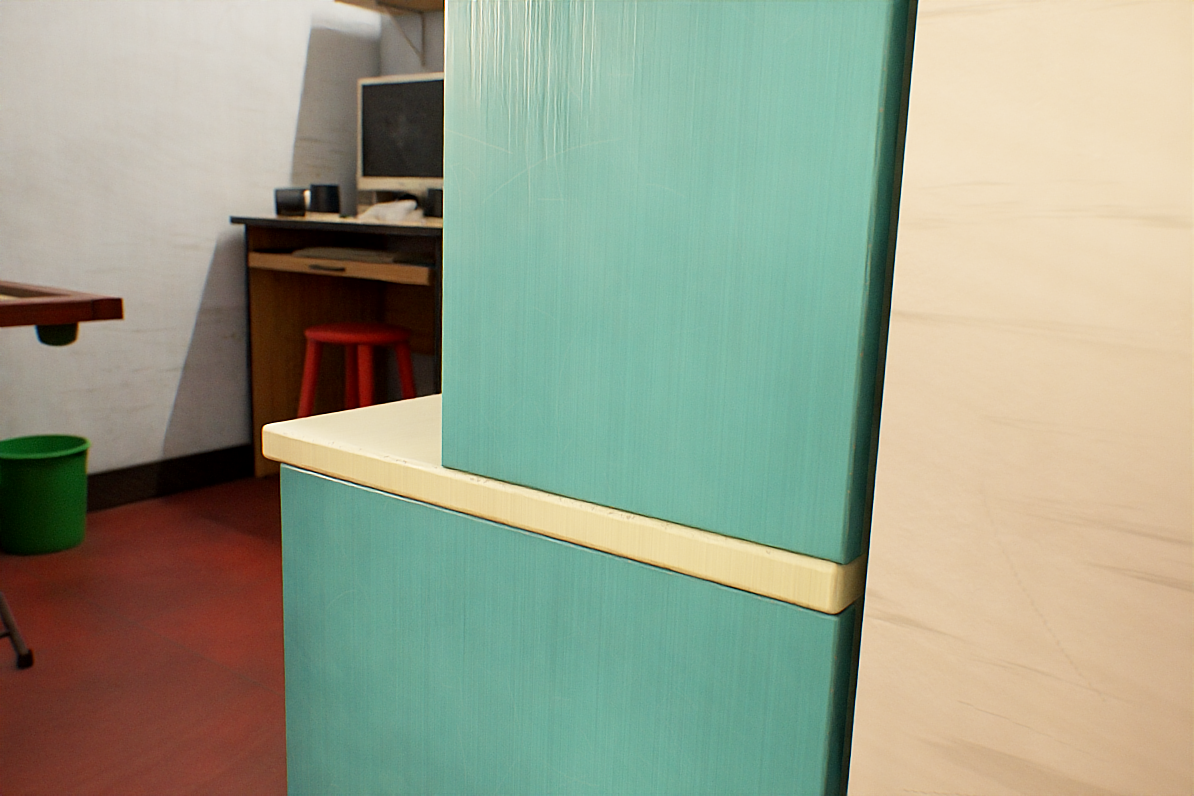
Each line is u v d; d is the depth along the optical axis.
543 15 0.409
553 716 0.456
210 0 2.567
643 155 0.390
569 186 0.413
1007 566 0.316
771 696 0.386
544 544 0.446
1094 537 0.299
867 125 0.336
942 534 0.327
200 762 1.402
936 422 0.323
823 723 0.375
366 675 0.532
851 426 0.353
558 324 0.425
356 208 3.044
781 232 0.359
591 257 0.410
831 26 0.339
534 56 0.415
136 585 2.031
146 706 1.551
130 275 2.494
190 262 2.621
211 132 2.620
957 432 0.320
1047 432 0.304
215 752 1.429
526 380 0.440
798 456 0.367
